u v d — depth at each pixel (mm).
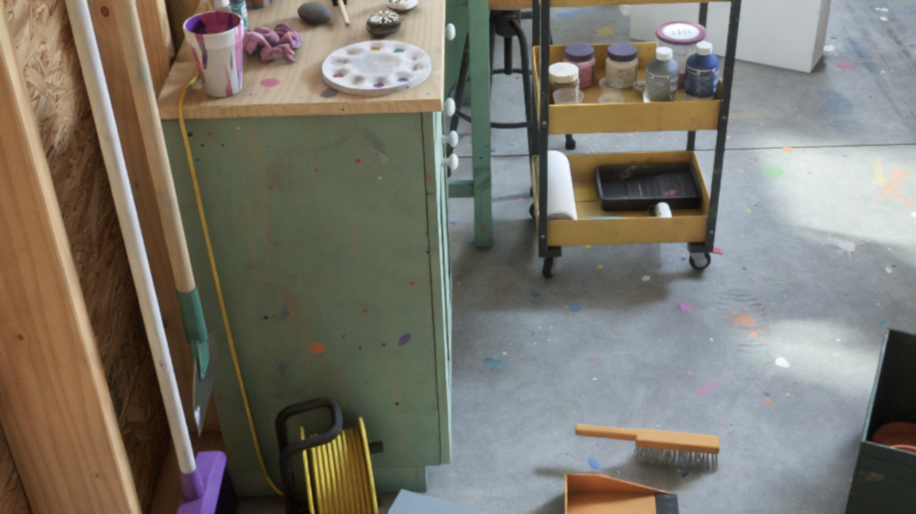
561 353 2617
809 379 2521
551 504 2256
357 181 1883
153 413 2273
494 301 2778
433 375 2120
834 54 3770
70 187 1843
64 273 1408
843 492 2257
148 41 1895
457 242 2981
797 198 3095
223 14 1804
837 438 2375
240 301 2022
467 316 2735
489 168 2826
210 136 1835
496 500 2269
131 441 2126
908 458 1970
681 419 2434
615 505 2244
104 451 1576
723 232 2979
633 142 3358
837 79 3630
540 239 2748
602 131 2597
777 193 3118
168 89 1838
